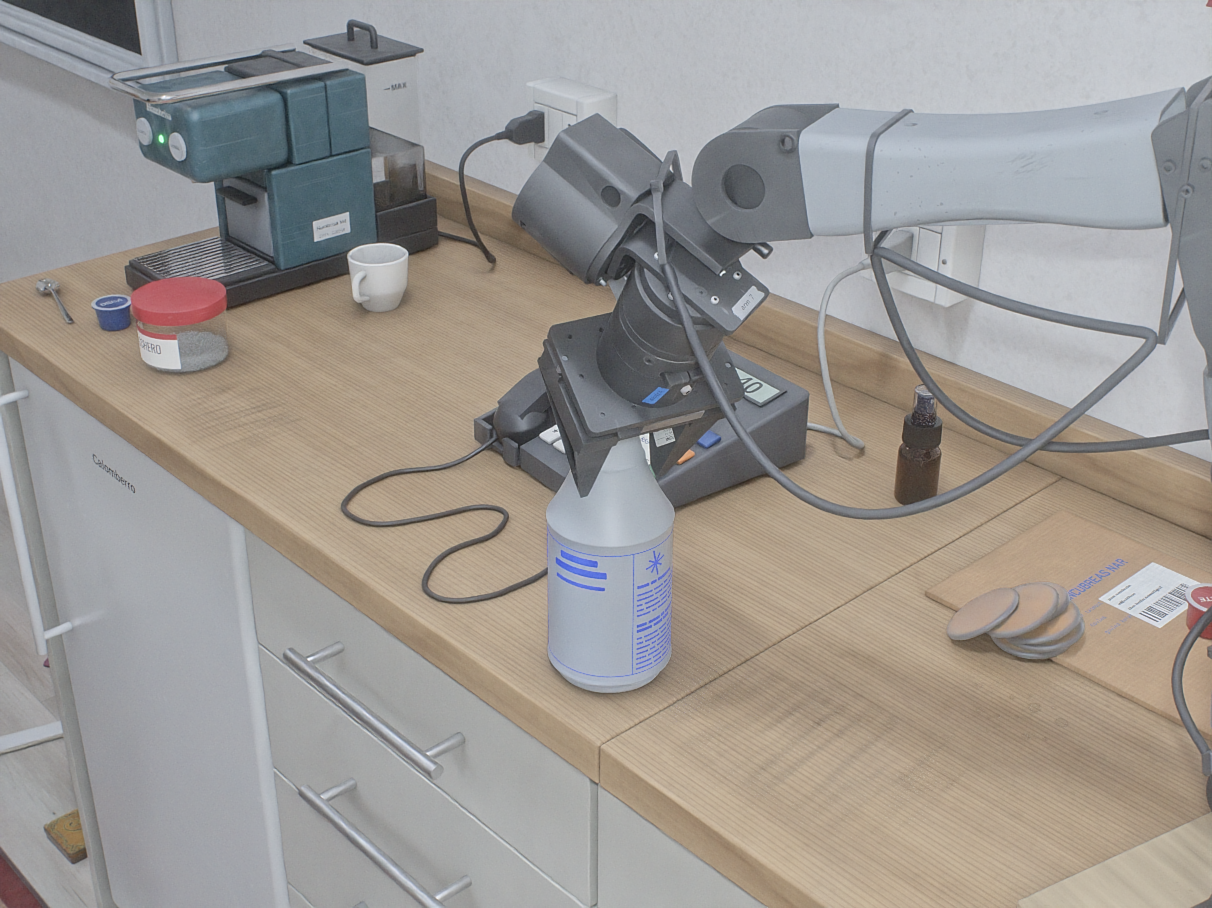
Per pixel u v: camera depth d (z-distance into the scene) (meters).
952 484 1.321
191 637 1.563
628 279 0.862
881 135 0.748
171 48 2.297
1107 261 1.268
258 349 1.553
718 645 1.117
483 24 1.762
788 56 1.447
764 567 1.207
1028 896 0.890
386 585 1.183
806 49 1.429
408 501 1.293
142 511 1.553
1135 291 1.257
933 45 1.325
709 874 1.007
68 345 1.560
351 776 1.367
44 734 2.432
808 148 0.760
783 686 1.075
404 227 1.752
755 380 1.346
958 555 1.223
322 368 1.516
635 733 1.030
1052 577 1.187
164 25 2.277
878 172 0.747
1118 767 1.002
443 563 1.210
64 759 2.396
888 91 1.375
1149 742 1.024
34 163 2.839
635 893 1.081
